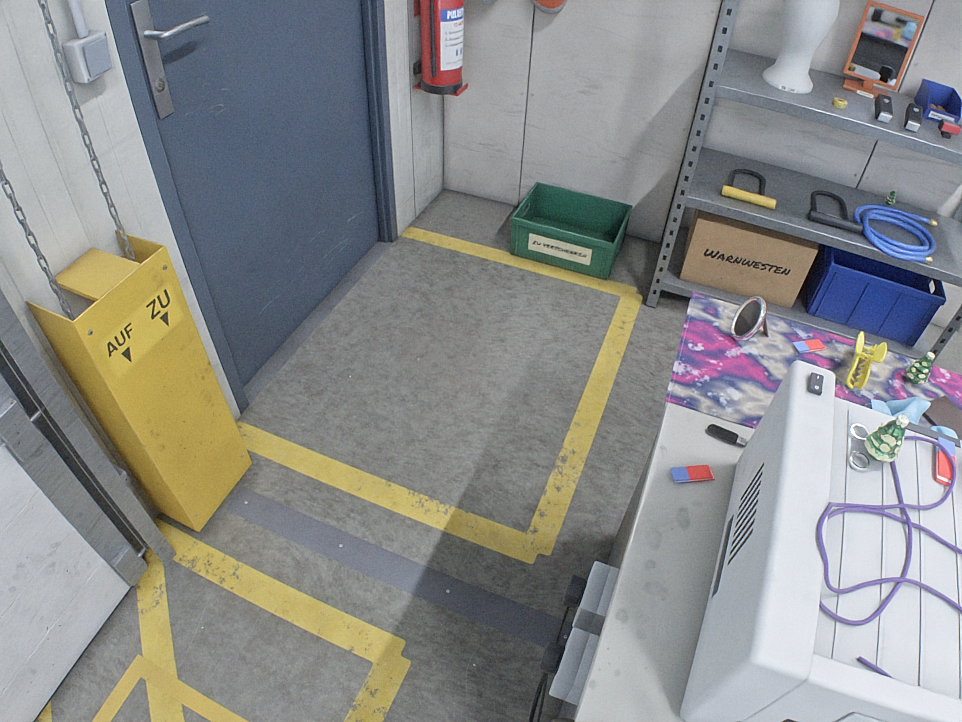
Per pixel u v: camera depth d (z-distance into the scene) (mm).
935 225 1832
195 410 1322
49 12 766
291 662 1269
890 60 1582
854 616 469
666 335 2075
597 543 1519
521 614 1376
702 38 1877
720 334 953
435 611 1377
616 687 579
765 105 1572
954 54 1588
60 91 909
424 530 1524
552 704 1239
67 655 1165
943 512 541
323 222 1955
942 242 1775
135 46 1043
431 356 1954
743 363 909
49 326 994
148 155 1152
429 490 1608
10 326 847
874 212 1841
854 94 1651
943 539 515
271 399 1798
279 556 1448
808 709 433
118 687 1183
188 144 1304
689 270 2065
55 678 1137
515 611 1381
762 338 951
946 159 1457
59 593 1116
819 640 455
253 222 1620
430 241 2396
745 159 2058
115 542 1254
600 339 2045
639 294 2223
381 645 1313
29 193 919
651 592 653
